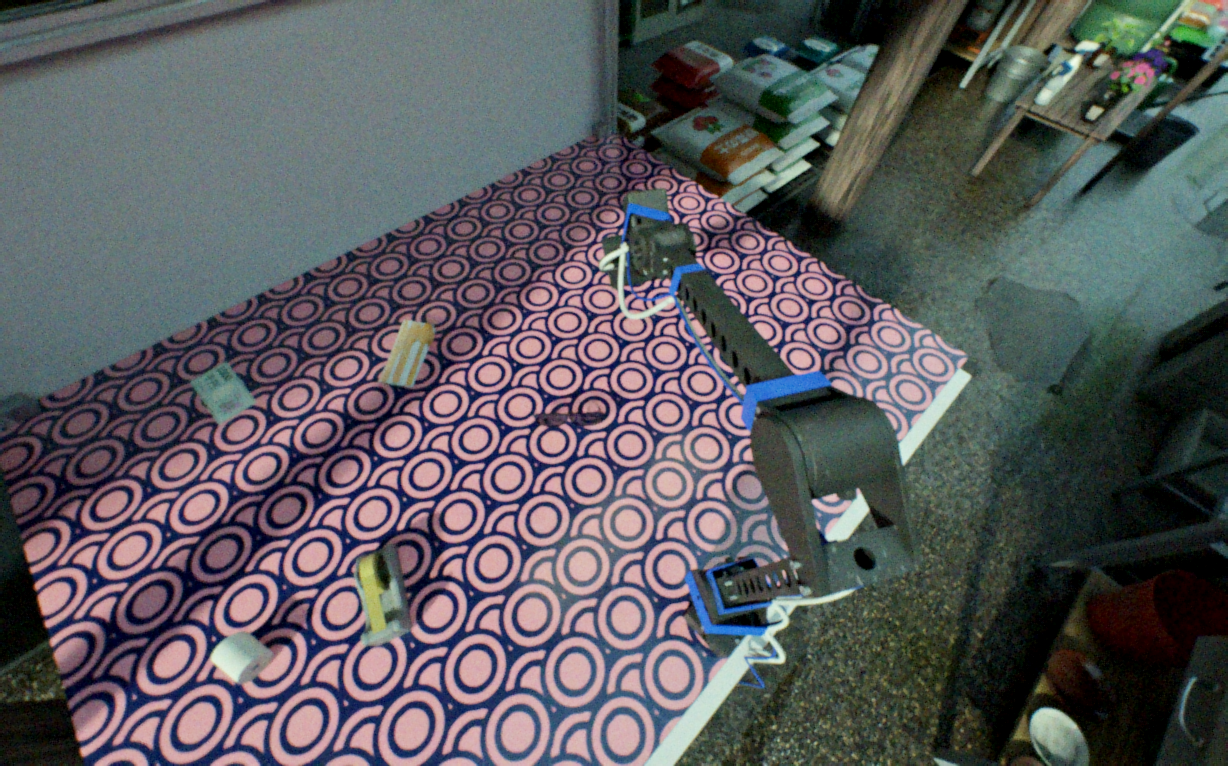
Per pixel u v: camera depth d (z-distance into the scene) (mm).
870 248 2593
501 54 1136
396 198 1186
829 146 2891
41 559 777
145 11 692
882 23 3798
